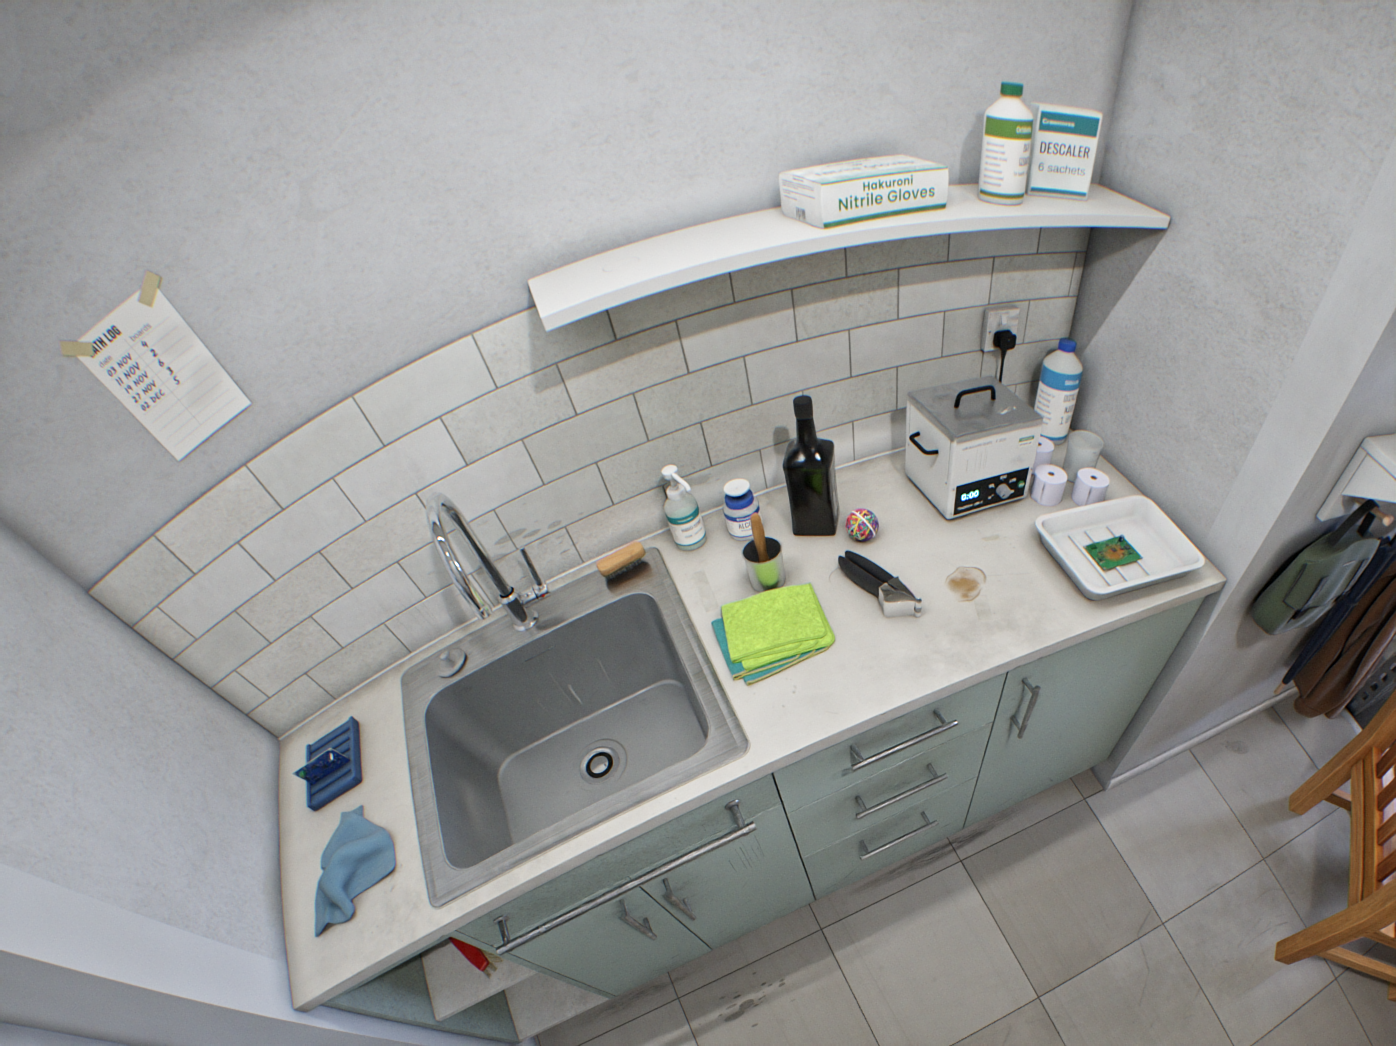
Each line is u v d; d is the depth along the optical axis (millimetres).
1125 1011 1674
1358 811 1482
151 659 652
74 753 477
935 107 573
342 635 908
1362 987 1670
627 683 1246
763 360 892
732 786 940
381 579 871
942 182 603
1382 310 519
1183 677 1372
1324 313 595
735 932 1588
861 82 514
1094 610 1032
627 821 903
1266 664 1594
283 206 348
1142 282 829
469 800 1049
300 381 536
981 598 1040
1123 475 1176
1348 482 834
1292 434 770
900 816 1430
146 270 301
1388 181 394
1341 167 427
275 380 511
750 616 1012
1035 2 437
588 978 1380
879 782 1222
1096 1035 1653
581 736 1247
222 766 796
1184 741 1891
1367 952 1708
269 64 225
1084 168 637
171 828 644
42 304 248
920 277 847
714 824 1056
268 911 822
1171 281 779
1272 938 1734
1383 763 1390
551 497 935
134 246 275
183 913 627
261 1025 744
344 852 833
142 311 330
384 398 629
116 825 535
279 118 271
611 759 1225
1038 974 1715
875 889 1807
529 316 648
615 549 1102
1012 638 1009
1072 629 1017
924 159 651
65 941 414
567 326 690
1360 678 1438
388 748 964
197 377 435
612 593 1062
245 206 322
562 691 1172
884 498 1137
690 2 357
